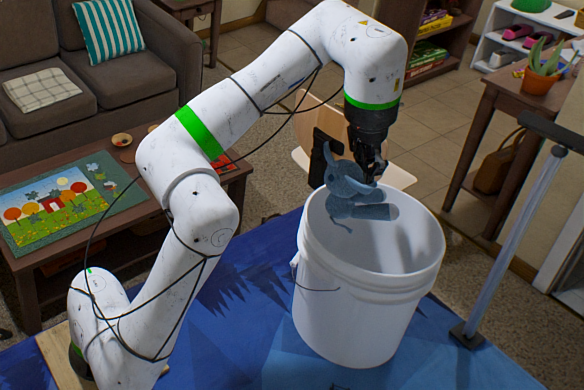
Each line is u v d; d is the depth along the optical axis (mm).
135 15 3752
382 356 1429
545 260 2605
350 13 1122
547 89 2495
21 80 3230
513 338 2480
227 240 1039
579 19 3663
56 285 2504
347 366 1446
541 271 2637
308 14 1177
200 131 1138
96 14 3425
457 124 3704
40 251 2268
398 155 3449
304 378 1422
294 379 1420
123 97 3289
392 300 1282
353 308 1320
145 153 1159
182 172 1077
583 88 2277
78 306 1294
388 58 1036
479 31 4498
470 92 4005
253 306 1586
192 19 4349
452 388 1410
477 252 2851
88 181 2582
